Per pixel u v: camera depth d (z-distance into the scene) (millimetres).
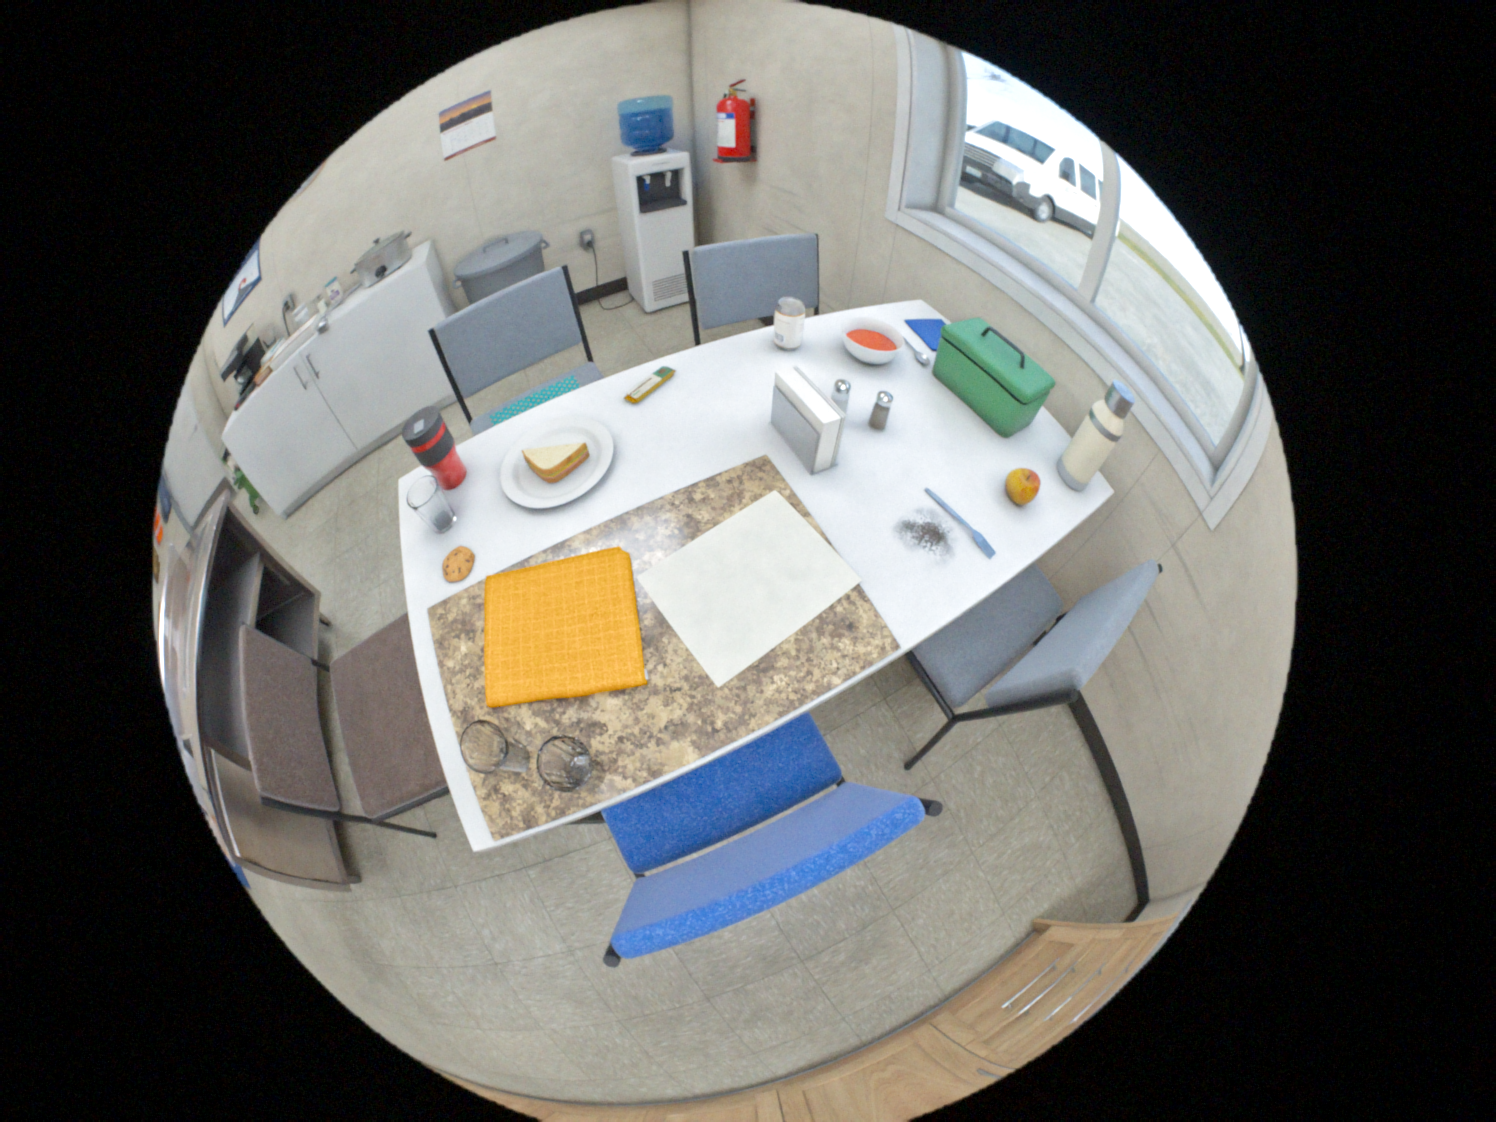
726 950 1035
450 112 849
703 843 798
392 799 797
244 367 1021
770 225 1733
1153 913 606
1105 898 911
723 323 1376
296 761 625
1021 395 785
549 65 859
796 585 743
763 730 645
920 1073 439
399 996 731
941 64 426
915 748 1310
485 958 955
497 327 1170
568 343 1344
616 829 807
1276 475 238
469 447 912
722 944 1045
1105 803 1124
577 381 1382
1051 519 807
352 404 1653
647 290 2205
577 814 587
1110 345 752
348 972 683
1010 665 1416
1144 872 844
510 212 1699
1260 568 395
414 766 840
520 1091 533
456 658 690
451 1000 813
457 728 635
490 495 846
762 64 917
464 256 1775
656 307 2326
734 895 465
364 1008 524
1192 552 673
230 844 287
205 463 1464
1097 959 437
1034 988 551
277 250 733
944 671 941
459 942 971
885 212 1133
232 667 818
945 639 975
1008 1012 517
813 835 562
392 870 1066
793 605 728
